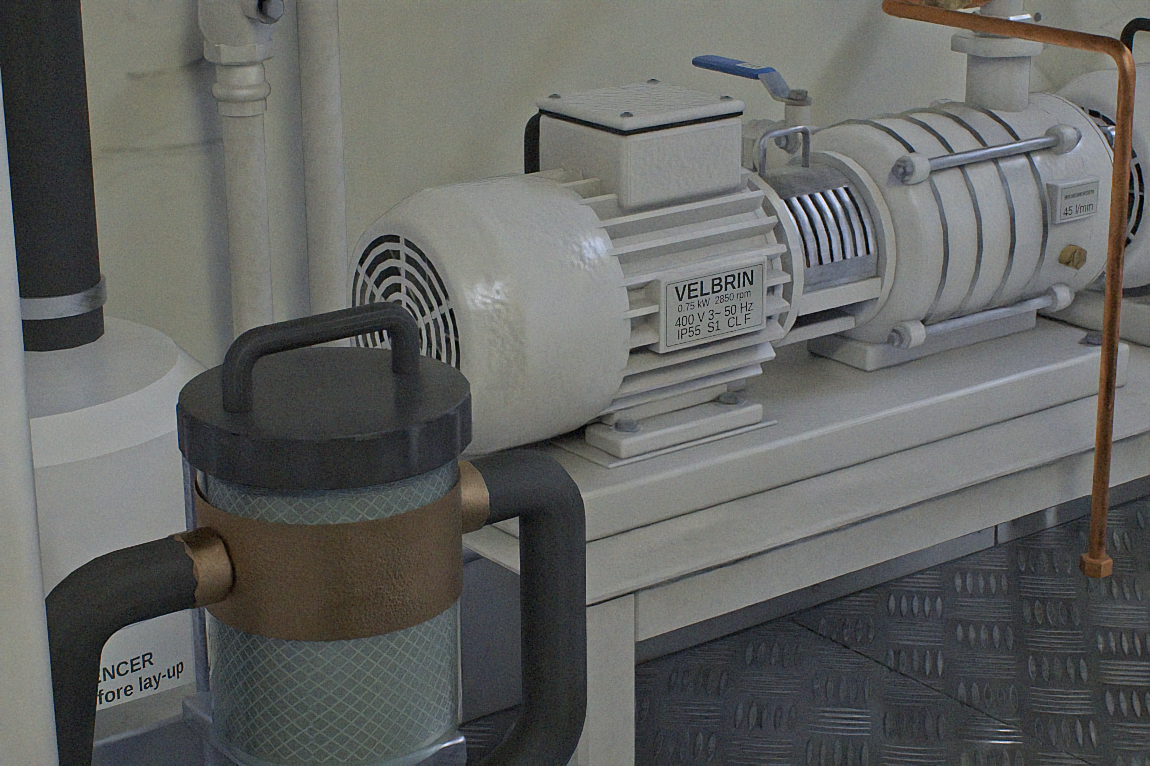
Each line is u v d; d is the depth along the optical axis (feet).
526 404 4.343
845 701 6.529
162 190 5.460
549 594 3.546
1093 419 5.083
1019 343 5.274
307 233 5.375
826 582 7.153
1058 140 5.122
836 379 5.038
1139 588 7.265
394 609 3.184
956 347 5.228
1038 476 4.913
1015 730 6.351
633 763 4.386
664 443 4.592
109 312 5.454
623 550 4.397
